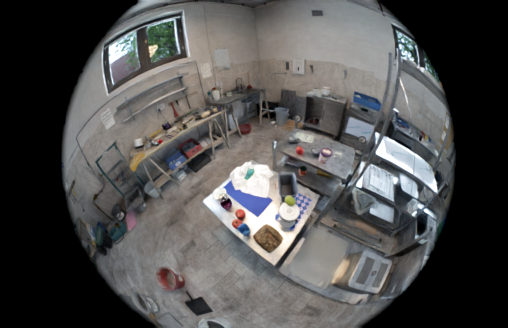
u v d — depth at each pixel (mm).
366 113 1481
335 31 1346
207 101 2347
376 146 709
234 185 1055
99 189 1012
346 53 1541
